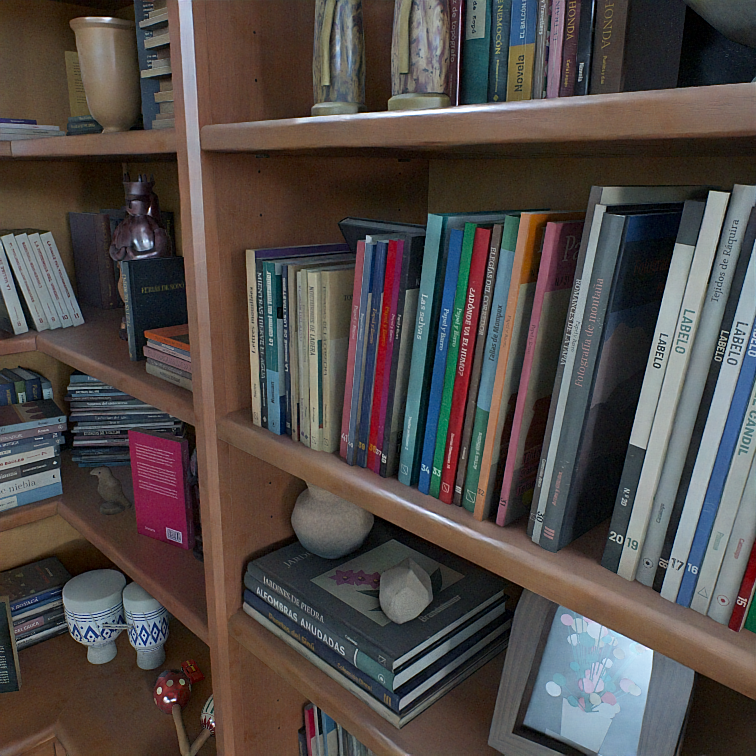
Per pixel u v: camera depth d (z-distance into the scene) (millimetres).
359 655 766
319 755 1071
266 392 798
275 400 785
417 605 783
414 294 626
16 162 1526
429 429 629
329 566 897
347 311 719
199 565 1137
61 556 1784
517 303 532
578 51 565
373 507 665
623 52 545
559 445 527
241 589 939
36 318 1284
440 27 565
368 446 697
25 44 1491
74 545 1803
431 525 612
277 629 880
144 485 1197
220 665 946
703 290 437
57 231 1615
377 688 754
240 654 962
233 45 770
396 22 585
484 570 1039
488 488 590
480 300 562
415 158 960
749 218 411
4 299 1240
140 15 969
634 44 554
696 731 741
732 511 447
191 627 1012
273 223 855
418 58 573
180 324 1142
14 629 1539
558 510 538
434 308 608
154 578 1100
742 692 439
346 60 647
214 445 856
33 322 1290
